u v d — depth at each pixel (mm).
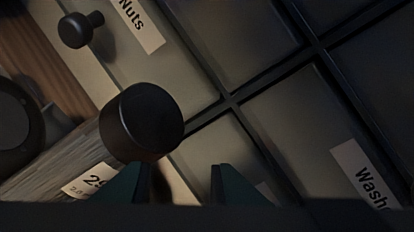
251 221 67
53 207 70
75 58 780
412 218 70
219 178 173
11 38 765
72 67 788
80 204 71
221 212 70
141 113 397
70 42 511
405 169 452
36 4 776
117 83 554
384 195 463
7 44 759
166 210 70
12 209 69
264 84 482
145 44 516
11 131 584
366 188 468
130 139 389
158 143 396
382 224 64
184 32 499
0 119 582
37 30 788
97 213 68
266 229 66
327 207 69
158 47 511
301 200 74
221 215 69
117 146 396
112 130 395
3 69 711
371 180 464
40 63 775
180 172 559
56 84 777
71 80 790
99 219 67
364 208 69
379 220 65
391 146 451
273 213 70
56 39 783
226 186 164
